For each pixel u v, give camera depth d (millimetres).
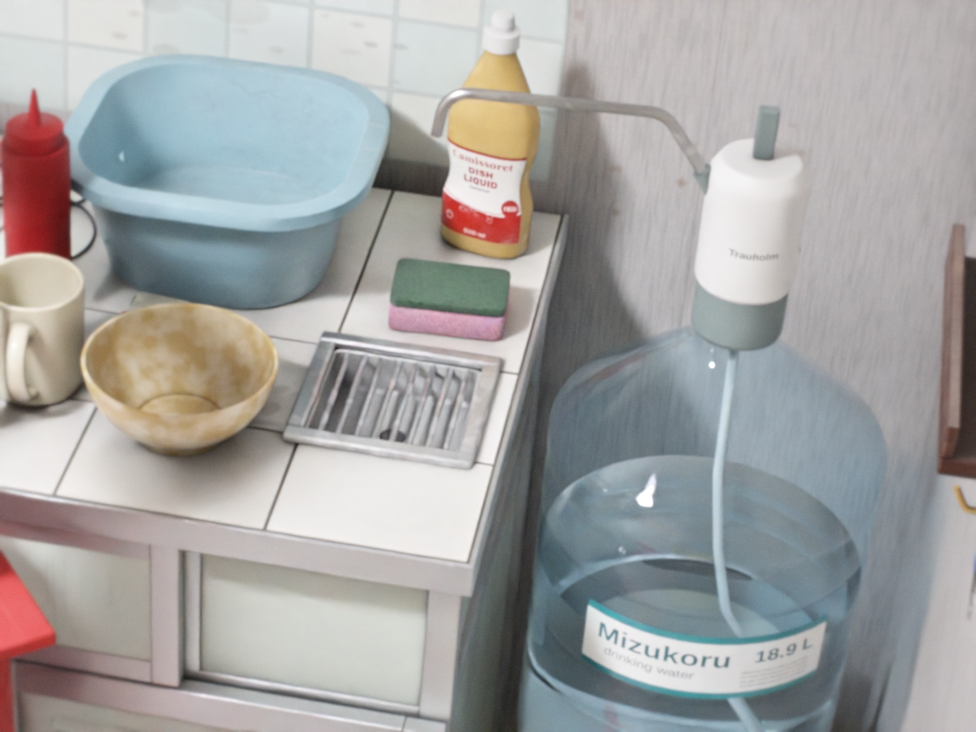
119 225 2105
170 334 2036
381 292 2185
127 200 2054
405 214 2288
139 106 2235
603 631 2051
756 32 2195
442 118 1905
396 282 2141
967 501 1926
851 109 2222
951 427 1397
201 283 2129
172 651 2004
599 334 2398
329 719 2018
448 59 2259
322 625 1992
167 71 2239
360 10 2246
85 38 2307
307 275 2146
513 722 2693
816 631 2051
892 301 2325
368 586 1962
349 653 2004
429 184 2336
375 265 2218
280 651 2015
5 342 1984
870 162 2248
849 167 2255
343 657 2008
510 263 2235
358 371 2092
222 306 2144
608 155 2288
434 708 2017
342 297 2175
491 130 2166
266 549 1921
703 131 2259
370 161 2125
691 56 2219
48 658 2032
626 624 2032
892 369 2367
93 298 2148
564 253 2354
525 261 2239
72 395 2036
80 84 2335
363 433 2082
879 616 2533
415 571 1909
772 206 1901
